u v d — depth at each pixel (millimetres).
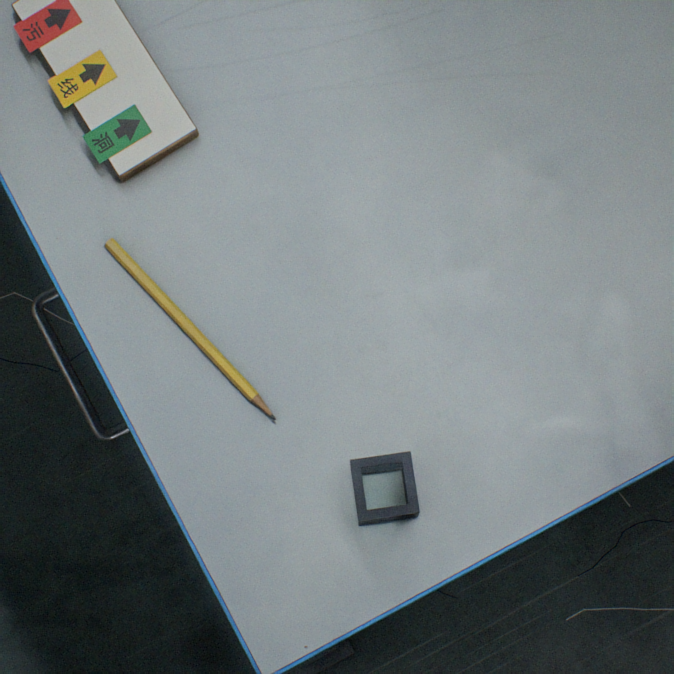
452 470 1254
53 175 1289
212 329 1271
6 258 2098
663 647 2021
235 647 2029
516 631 2026
